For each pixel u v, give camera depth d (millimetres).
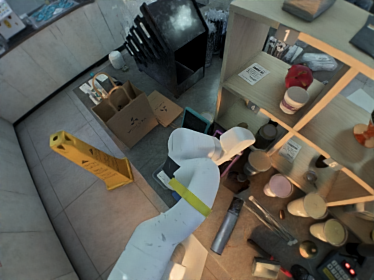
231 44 491
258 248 611
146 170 829
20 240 1110
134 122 782
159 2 626
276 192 615
